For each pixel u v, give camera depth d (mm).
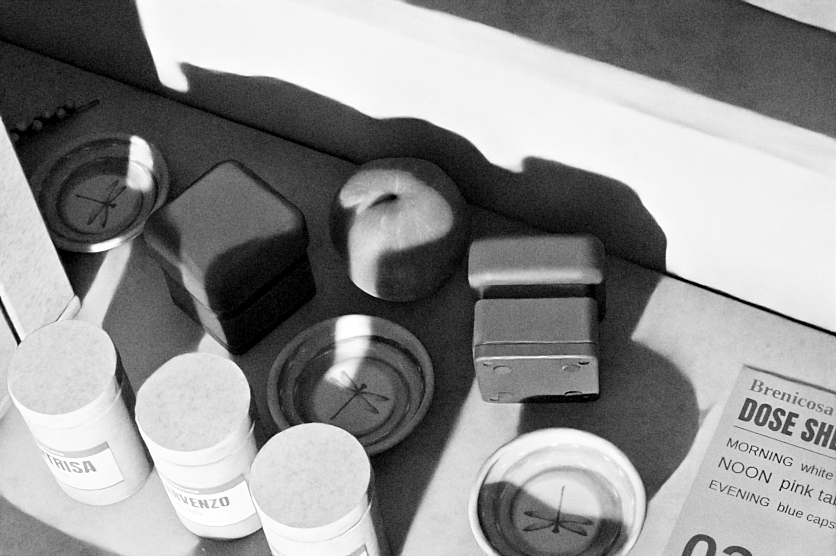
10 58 1244
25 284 1033
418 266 1039
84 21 1189
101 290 1116
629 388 1037
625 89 572
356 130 1132
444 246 1041
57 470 1001
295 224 1035
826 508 978
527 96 1020
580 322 983
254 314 1058
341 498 899
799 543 967
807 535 969
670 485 998
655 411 1027
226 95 1175
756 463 999
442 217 1039
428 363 1033
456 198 1054
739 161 971
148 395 946
